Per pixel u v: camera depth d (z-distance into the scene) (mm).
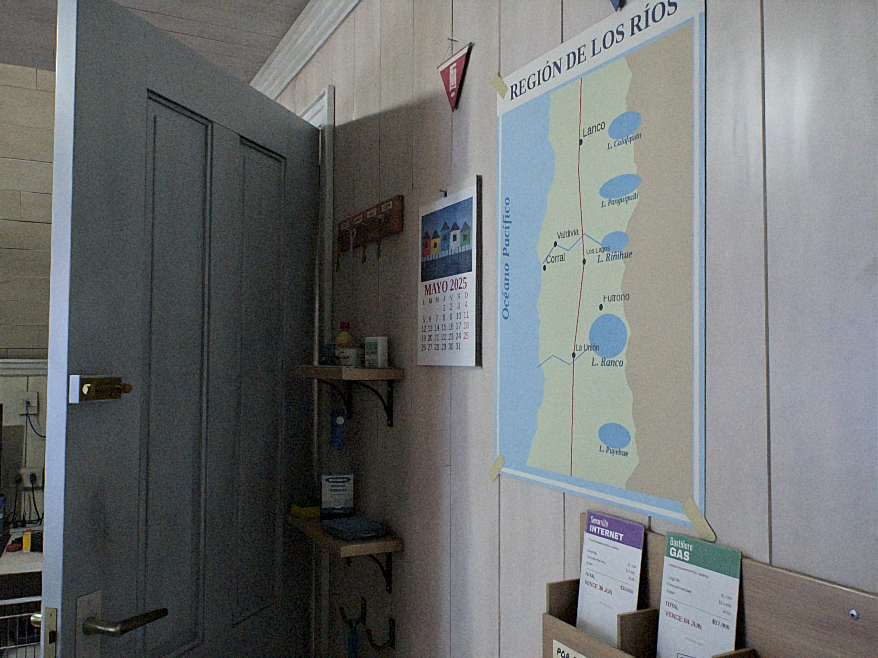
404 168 1492
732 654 709
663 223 855
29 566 2511
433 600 1336
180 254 1418
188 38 2124
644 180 884
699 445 800
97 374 1208
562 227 1023
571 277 1003
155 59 1347
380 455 1562
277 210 1758
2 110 2408
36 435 3205
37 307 3019
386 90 1581
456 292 1265
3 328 3044
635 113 900
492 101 1198
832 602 653
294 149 1809
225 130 1546
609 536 903
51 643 1137
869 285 640
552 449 1032
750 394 746
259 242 1675
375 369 1438
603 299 944
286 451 1759
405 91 1497
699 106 811
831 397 669
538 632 1053
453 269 1277
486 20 1221
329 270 1844
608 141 943
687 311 820
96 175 1211
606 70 949
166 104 1382
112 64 1247
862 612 629
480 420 1207
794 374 702
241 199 1619
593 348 959
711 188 796
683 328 824
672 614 804
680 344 828
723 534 771
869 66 645
